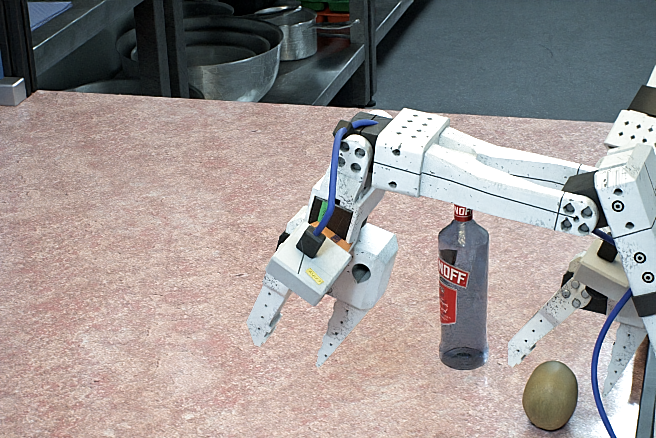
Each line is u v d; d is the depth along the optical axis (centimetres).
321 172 156.7
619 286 97.8
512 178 84.0
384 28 382.8
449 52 416.9
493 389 115.7
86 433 112.2
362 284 90.3
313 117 171.7
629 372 117.3
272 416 113.4
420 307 128.5
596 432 109.7
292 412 113.8
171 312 129.3
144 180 156.5
